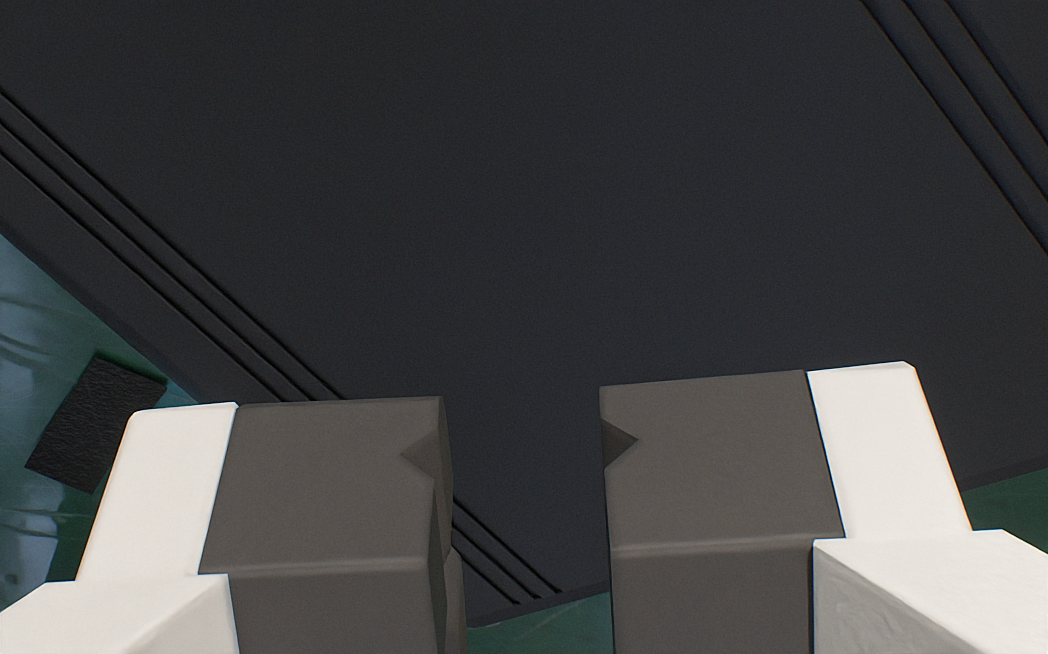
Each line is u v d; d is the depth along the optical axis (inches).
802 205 6.20
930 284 6.38
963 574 3.24
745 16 5.70
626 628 3.49
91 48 6.13
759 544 3.41
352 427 3.85
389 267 6.66
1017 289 6.34
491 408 7.13
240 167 6.42
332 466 3.73
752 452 3.66
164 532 3.57
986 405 6.76
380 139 6.24
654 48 5.83
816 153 6.04
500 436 7.23
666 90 5.94
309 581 3.46
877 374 3.86
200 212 6.59
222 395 7.28
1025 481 9.46
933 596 3.19
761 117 5.96
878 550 3.34
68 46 6.14
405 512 3.58
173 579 3.44
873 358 6.67
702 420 3.77
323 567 3.45
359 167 6.34
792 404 3.79
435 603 3.55
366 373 7.08
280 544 3.52
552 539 7.65
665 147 6.10
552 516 7.54
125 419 10.01
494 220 6.43
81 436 10.16
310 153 6.33
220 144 6.35
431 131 6.19
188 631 3.38
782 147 6.04
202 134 6.33
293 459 3.76
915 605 3.17
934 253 6.27
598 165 6.20
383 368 7.05
